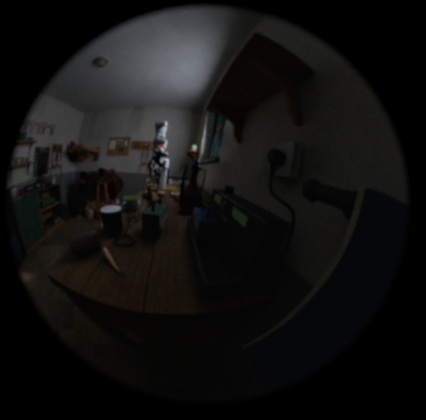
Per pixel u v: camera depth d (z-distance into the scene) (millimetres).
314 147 182
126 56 405
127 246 329
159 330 211
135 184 2283
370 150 56
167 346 428
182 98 1647
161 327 204
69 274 133
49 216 961
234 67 190
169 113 2014
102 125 1684
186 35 304
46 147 627
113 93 1108
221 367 283
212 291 217
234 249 288
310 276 164
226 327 265
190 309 185
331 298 53
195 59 691
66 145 1213
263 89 261
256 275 233
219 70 873
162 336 428
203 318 188
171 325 205
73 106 859
